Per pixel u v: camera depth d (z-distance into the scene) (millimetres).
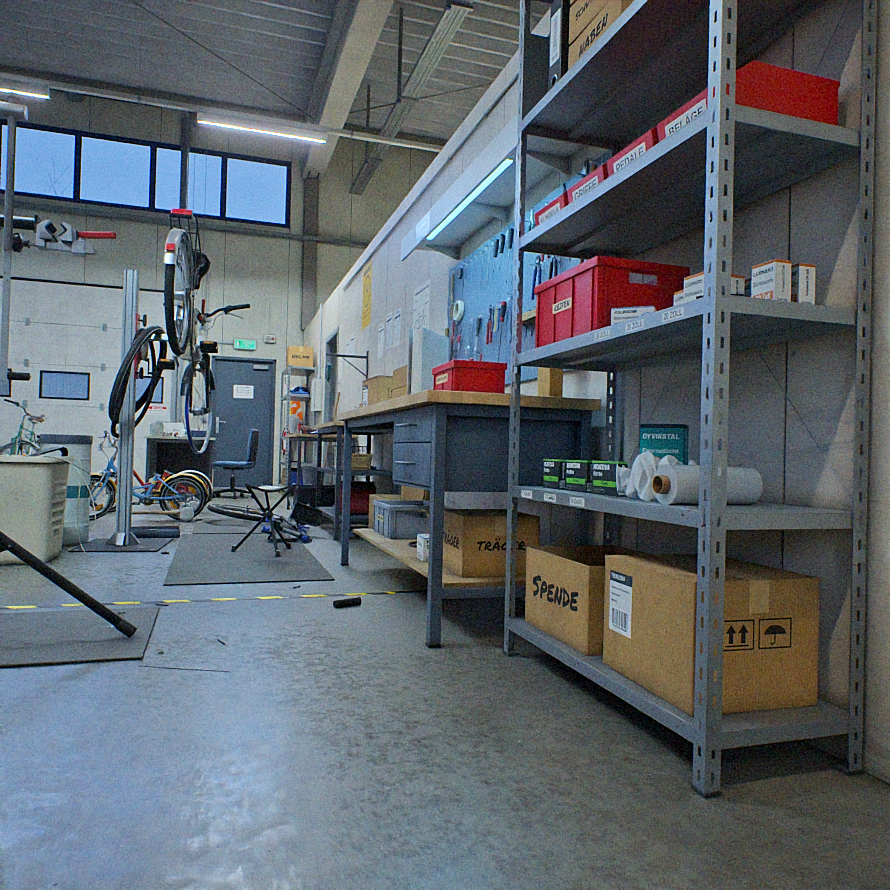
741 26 1778
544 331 2225
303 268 11517
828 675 1591
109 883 1049
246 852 1139
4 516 3703
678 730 1454
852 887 1088
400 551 3149
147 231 10880
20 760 1446
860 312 1492
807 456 1665
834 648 1578
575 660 1871
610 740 1628
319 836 1192
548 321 2200
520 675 2091
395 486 5240
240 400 11344
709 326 1393
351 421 3881
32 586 3189
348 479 4004
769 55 1820
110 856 1118
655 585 1603
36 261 10411
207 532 5300
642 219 2081
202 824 1220
